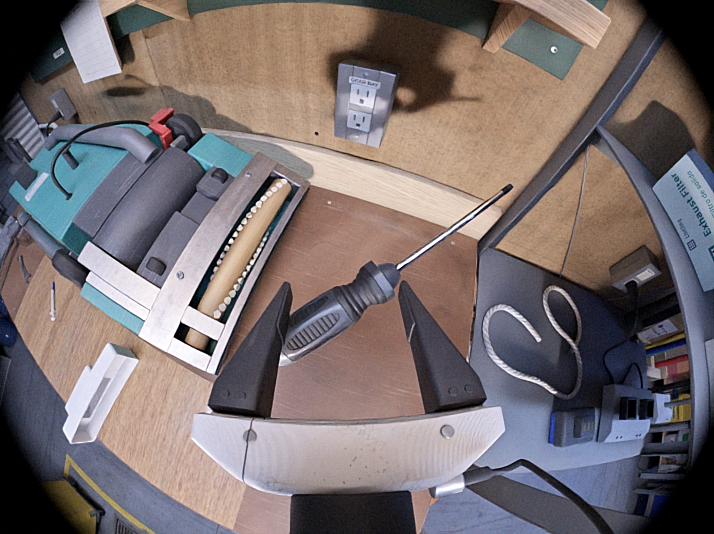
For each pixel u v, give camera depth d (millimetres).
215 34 238
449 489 71
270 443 75
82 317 289
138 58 262
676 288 83
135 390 265
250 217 352
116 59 211
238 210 333
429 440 78
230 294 306
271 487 62
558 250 437
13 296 241
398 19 200
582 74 165
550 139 263
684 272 92
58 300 285
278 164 389
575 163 271
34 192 208
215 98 355
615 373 392
